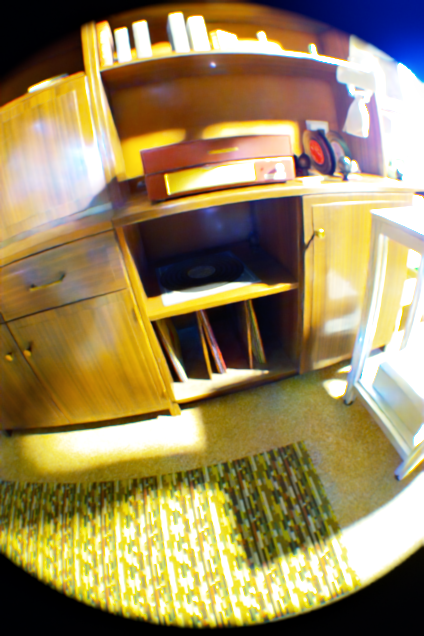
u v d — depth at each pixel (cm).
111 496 79.7
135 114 86.6
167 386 99.5
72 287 71.9
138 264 88.2
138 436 102.6
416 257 150.0
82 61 67.2
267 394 111.9
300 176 86.4
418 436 63.9
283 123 97.2
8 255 62.7
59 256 66.9
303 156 82.2
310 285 86.0
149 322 84.7
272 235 99.2
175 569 55.8
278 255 98.7
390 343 119.2
